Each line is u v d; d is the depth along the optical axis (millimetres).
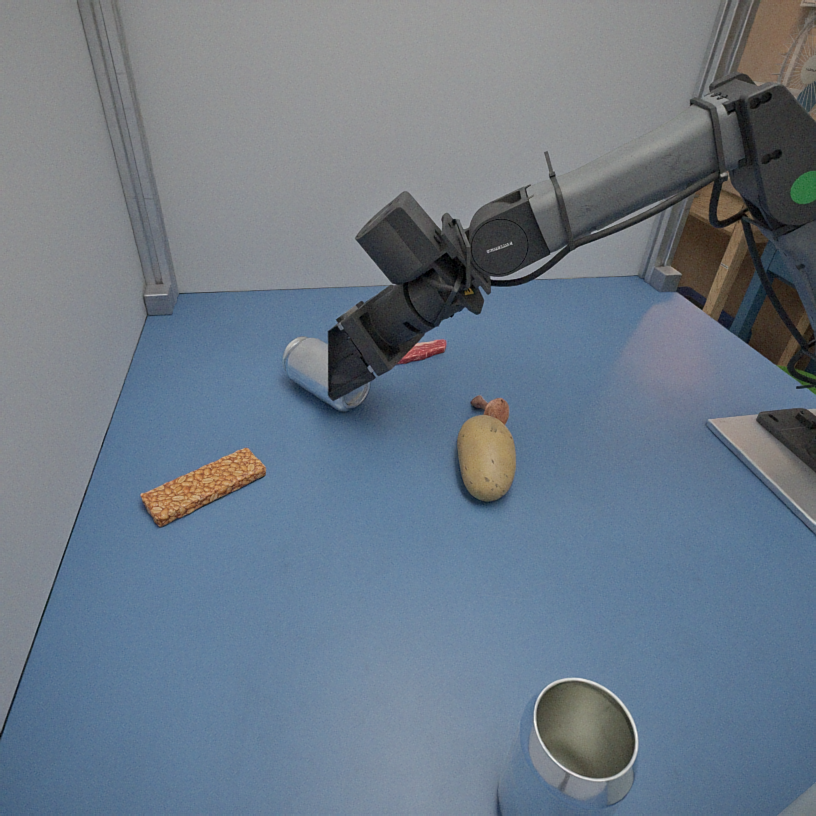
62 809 360
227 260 944
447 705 426
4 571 416
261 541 542
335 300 971
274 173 880
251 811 364
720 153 456
